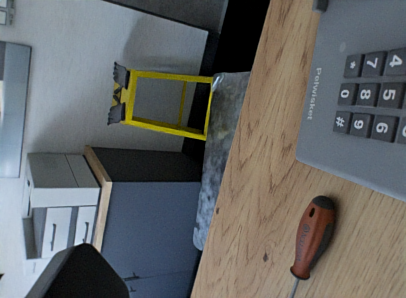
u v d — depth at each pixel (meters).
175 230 1.934
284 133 0.345
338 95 0.256
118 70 1.719
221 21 2.152
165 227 1.889
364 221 0.267
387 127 0.203
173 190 1.827
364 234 0.267
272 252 0.350
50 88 1.786
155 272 1.971
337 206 0.289
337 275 0.285
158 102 2.123
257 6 1.865
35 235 1.702
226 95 1.466
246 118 0.398
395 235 0.247
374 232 0.260
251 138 0.388
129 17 1.858
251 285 0.374
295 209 0.327
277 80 0.358
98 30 1.803
